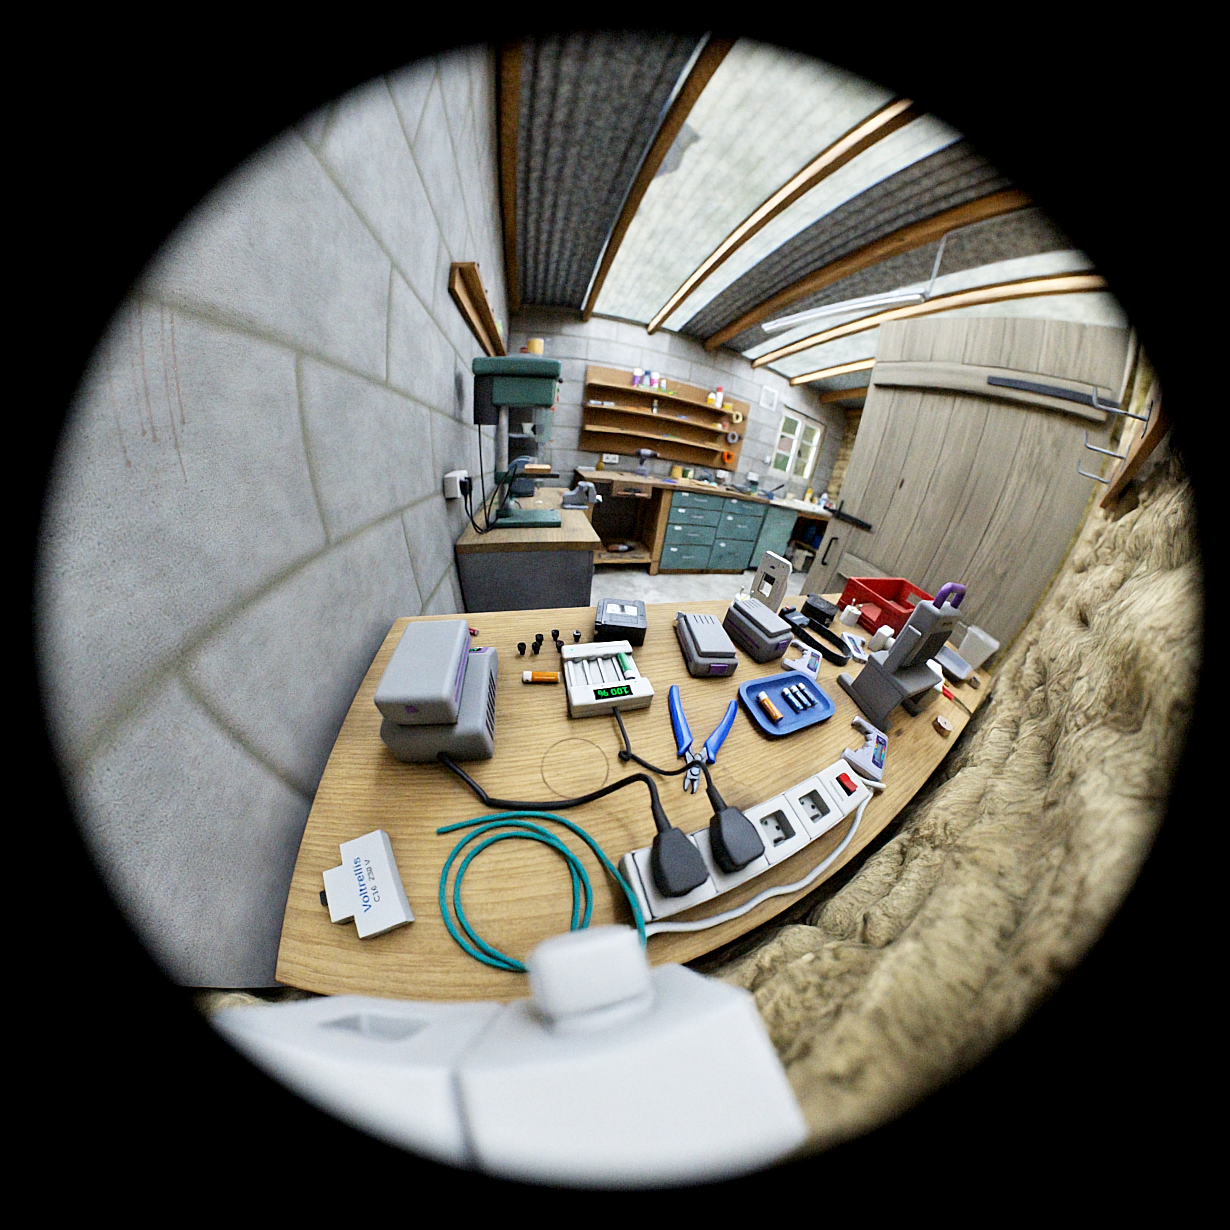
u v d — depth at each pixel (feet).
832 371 6.138
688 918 0.509
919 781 0.803
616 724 1.077
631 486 6.724
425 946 0.349
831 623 1.970
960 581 2.005
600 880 0.594
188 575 0.266
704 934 0.469
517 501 4.759
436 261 1.122
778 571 1.825
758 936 0.562
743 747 1.019
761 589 2.047
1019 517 1.273
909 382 2.004
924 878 0.319
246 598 0.468
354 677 1.027
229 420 0.302
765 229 2.208
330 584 0.894
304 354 0.492
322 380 0.627
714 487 7.886
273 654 0.560
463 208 1.051
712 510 8.453
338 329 0.595
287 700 0.594
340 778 0.648
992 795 0.321
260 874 0.265
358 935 0.304
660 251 3.268
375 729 0.848
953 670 1.538
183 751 0.196
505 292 4.012
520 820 0.713
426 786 0.731
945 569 2.175
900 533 2.701
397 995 0.220
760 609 1.582
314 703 0.729
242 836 0.270
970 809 0.385
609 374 6.677
